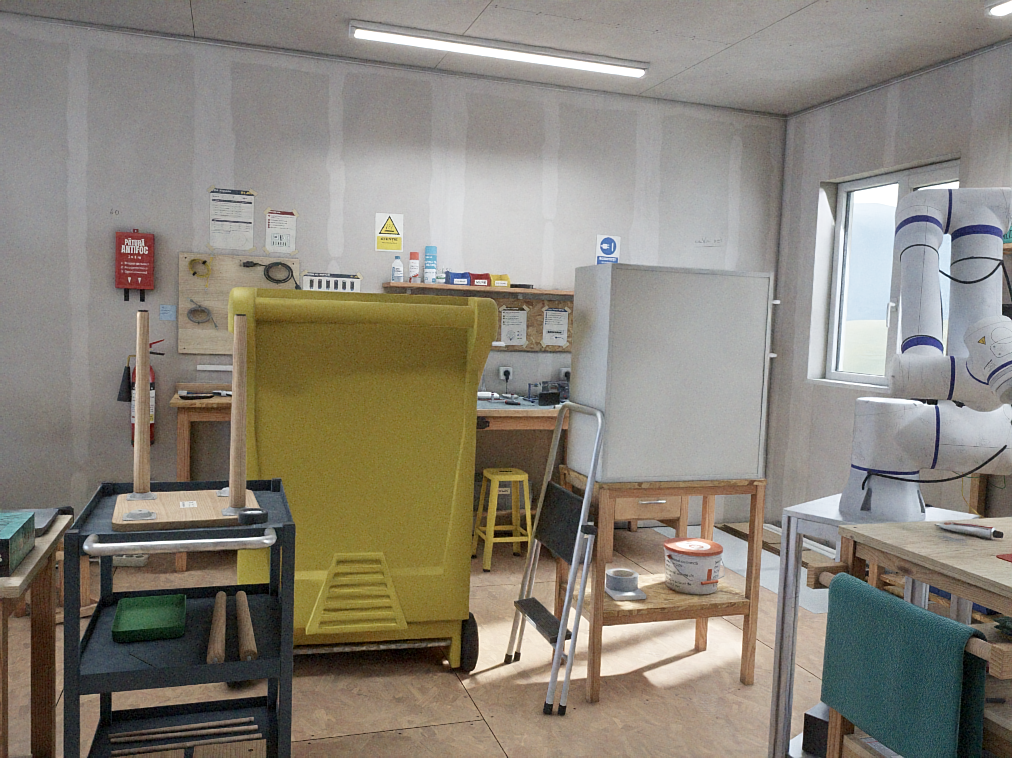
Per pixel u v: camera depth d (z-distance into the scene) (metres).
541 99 4.713
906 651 1.356
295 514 2.726
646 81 4.593
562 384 4.550
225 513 1.820
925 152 4.165
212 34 4.086
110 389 4.148
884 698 1.403
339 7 3.660
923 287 2.029
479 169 4.635
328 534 2.757
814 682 2.969
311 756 2.345
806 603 3.821
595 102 4.814
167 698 2.659
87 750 2.331
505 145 4.670
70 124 4.003
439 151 4.559
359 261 4.473
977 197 2.155
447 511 2.845
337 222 4.422
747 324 2.828
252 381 2.634
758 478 2.887
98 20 3.947
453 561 2.845
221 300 4.260
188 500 1.938
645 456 2.749
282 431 2.691
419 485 2.813
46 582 1.954
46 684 1.971
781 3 3.424
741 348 2.828
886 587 3.996
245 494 1.842
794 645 2.148
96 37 4.007
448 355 2.793
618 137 4.874
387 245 4.510
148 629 1.838
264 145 4.279
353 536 2.777
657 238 5.003
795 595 2.138
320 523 2.748
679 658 3.137
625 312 2.685
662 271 2.714
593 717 2.641
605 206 4.884
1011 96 3.709
